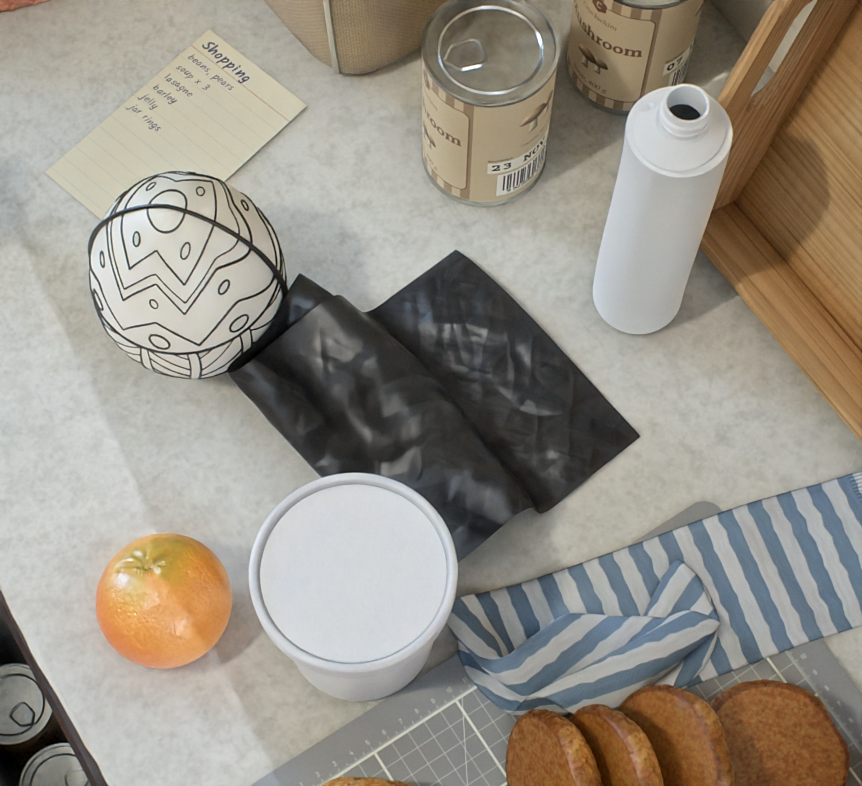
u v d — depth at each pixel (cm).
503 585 88.4
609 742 78.3
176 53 102.4
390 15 96.6
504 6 90.9
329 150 99.5
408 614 77.3
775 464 91.3
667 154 78.1
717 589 87.8
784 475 91.1
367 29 96.6
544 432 91.4
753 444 91.8
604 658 83.7
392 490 79.7
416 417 87.1
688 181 78.6
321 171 98.9
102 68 101.9
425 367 93.1
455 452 86.4
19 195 98.1
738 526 89.2
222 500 90.3
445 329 94.0
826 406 92.8
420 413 87.2
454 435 86.8
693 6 92.4
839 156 88.8
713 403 92.7
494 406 92.3
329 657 76.4
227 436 91.9
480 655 83.8
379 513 79.3
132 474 90.9
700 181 79.0
